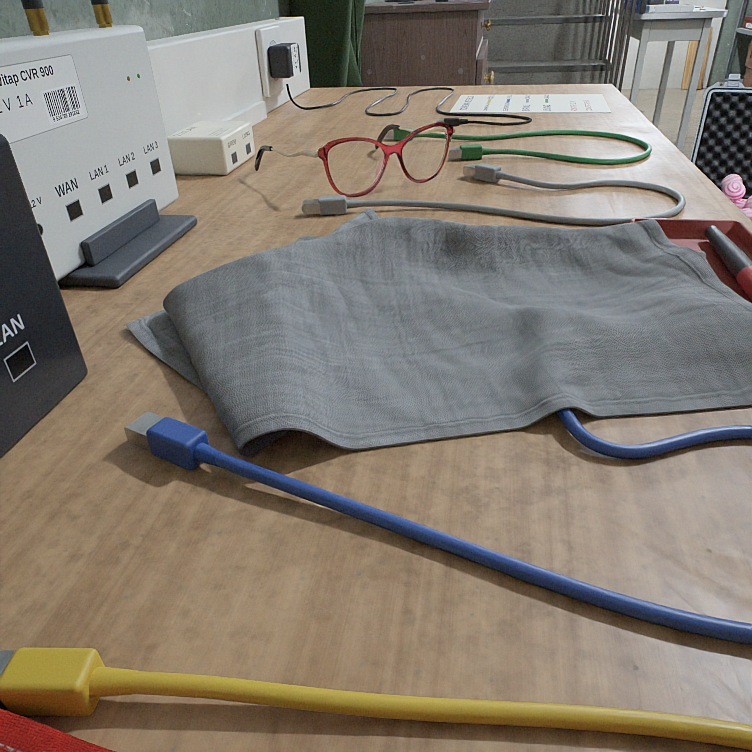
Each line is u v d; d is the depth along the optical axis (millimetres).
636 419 247
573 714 144
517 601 177
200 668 163
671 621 165
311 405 241
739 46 5379
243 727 149
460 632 169
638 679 156
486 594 179
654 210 462
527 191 514
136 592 184
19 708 150
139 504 216
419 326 311
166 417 237
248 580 186
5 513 214
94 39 380
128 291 370
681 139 2791
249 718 151
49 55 342
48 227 350
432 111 845
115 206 412
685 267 319
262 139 728
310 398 245
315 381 258
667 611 166
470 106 863
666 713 144
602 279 347
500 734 146
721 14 2479
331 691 150
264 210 496
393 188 536
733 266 342
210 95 695
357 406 257
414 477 223
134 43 422
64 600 183
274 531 203
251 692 149
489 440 239
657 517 202
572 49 3026
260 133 759
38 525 209
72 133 365
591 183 515
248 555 195
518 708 146
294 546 197
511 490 215
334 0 1182
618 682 156
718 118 2248
